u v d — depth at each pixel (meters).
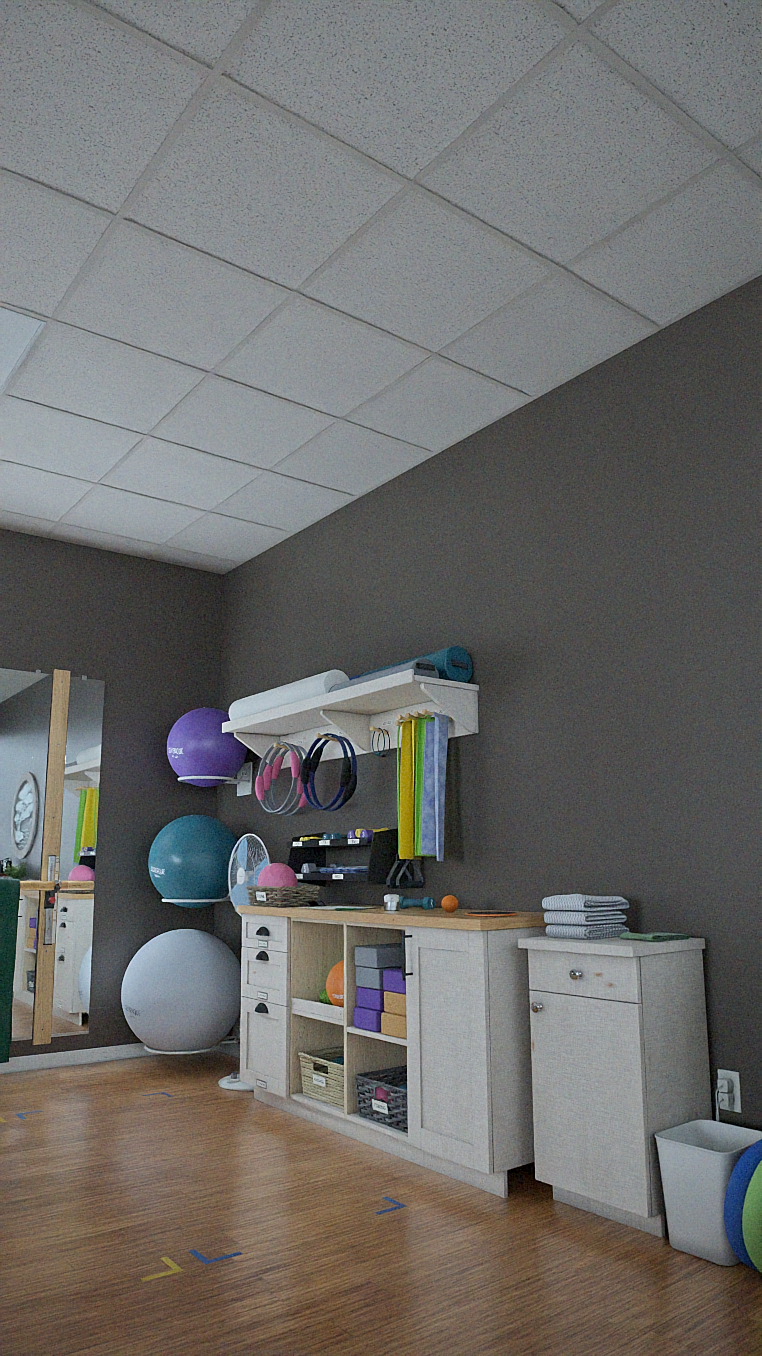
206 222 2.553
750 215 2.525
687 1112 2.504
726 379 2.847
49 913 4.630
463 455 3.879
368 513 4.420
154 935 4.992
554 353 3.241
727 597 2.760
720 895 2.660
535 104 2.147
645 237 2.625
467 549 3.786
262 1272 2.196
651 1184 2.362
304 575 4.849
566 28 1.936
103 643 5.098
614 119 2.191
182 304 2.932
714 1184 2.213
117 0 1.855
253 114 2.171
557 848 3.197
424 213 2.527
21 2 1.848
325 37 1.959
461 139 2.253
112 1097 3.935
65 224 2.545
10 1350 1.800
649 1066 2.434
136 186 2.399
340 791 4.102
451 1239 2.393
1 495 4.425
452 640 3.796
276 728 4.554
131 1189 2.782
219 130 2.219
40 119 2.166
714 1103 2.588
